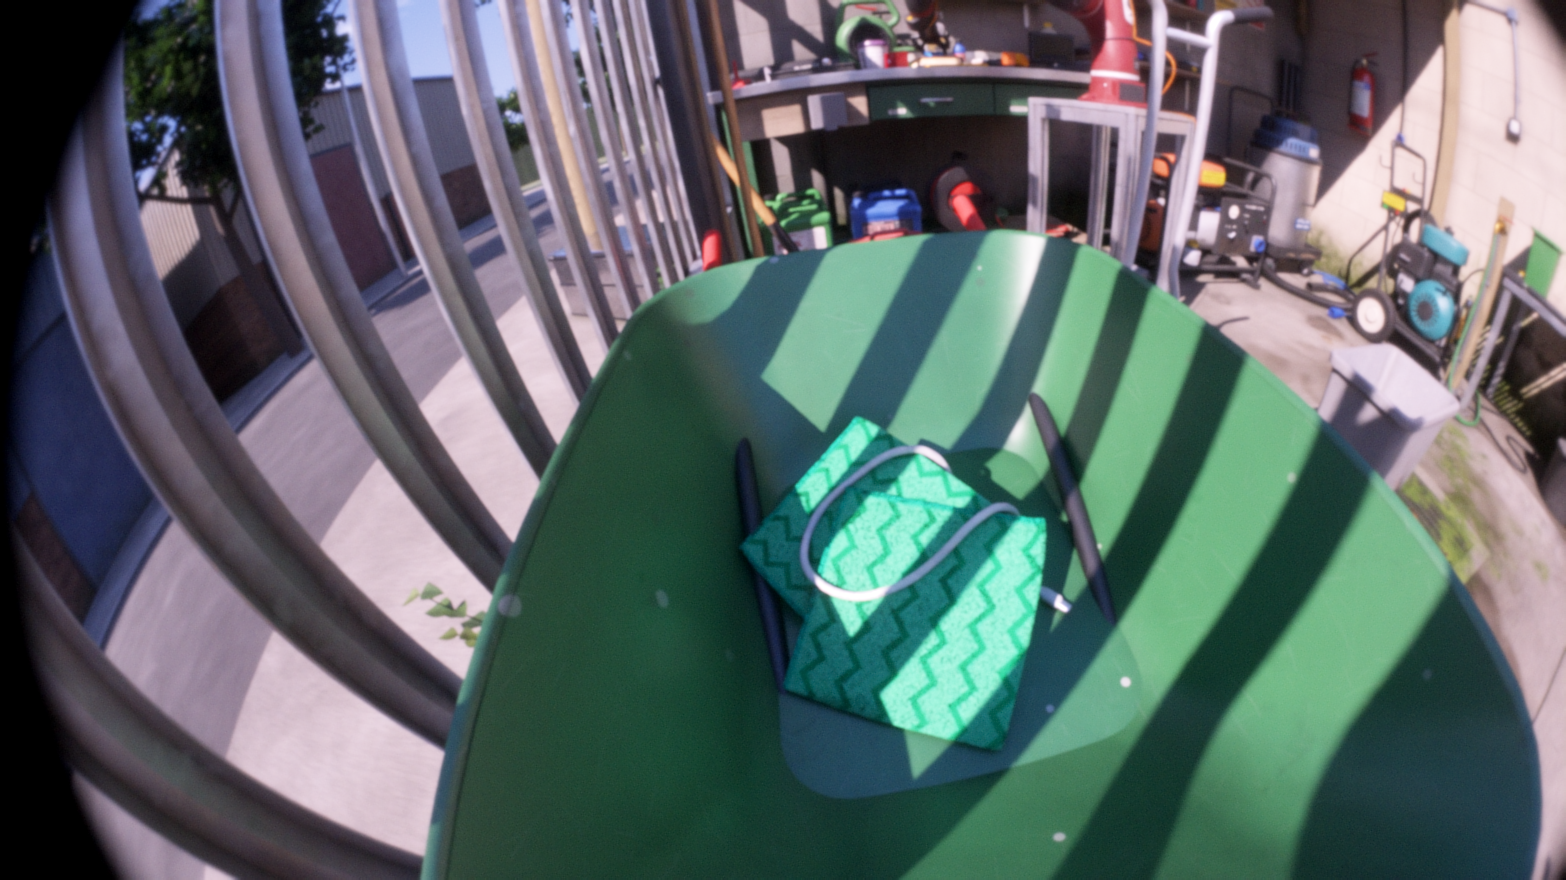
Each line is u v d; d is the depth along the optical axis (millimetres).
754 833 293
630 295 858
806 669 417
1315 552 246
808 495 511
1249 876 150
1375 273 1582
